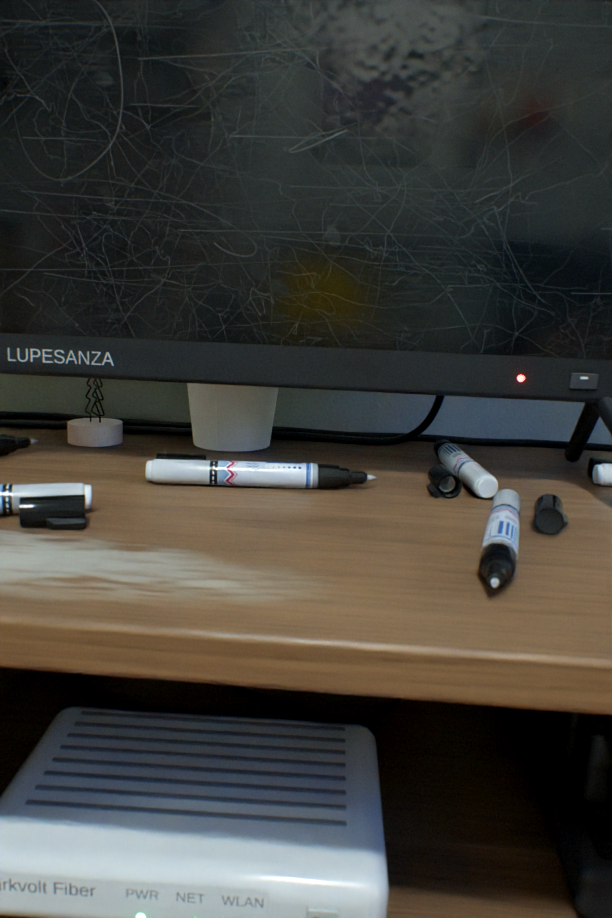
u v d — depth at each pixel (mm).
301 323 457
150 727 452
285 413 701
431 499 448
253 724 460
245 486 460
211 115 438
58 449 544
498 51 419
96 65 438
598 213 431
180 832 367
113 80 438
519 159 429
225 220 449
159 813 380
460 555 352
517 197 433
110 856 351
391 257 445
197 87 435
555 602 301
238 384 469
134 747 433
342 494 452
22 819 372
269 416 570
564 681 255
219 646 263
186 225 451
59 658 269
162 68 435
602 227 432
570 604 299
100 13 432
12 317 471
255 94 434
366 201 440
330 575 320
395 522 399
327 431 629
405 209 439
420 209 438
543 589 314
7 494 378
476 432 690
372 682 261
